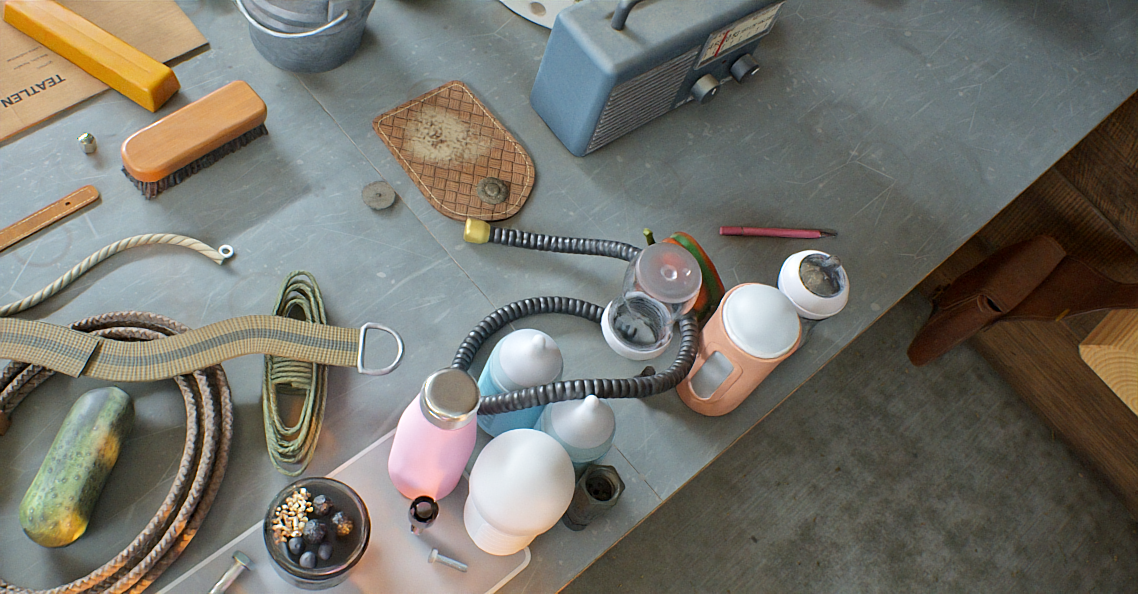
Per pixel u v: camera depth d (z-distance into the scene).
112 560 0.852
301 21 1.072
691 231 1.179
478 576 0.948
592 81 1.084
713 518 2.065
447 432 0.848
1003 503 2.225
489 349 1.057
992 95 1.393
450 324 1.061
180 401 0.964
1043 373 2.276
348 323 1.037
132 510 0.910
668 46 1.092
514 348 0.924
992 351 2.356
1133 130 1.846
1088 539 2.230
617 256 1.078
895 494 2.178
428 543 0.952
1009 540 2.186
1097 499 2.282
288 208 1.081
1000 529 2.194
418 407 0.852
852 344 2.327
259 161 1.099
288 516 0.879
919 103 1.354
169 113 1.102
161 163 1.024
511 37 1.252
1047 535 2.212
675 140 1.234
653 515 2.041
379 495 0.963
